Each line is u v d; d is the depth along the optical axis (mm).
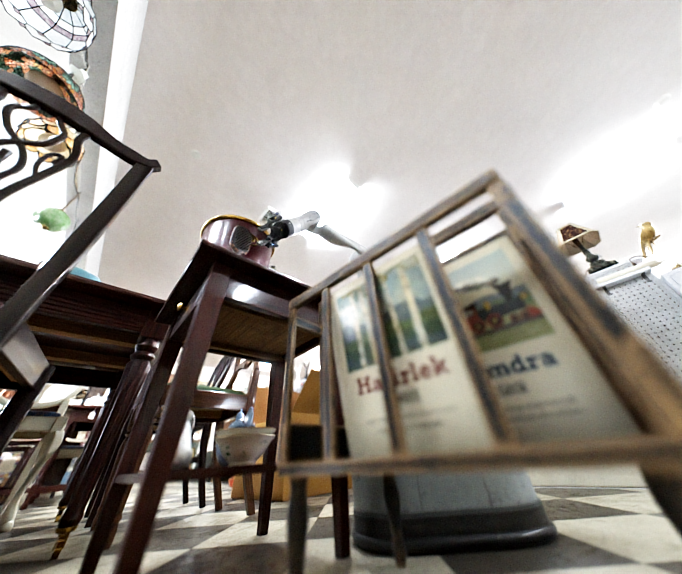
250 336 829
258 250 942
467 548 478
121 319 943
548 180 3529
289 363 481
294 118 2694
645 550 431
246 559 531
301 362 9282
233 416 1244
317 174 3238
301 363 9306
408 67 2400
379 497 550
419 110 2707
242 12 2042
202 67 2306
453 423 280
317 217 1077
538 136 3016
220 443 556
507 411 322
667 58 2469
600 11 2168
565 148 3160
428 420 299
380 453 327
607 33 2289
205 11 2025
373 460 283
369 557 492
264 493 751
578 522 607
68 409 2308
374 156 3090
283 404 442
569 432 279
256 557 538
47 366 697
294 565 316
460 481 544
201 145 2859
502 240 389
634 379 176
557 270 235
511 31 2237
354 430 365
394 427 283
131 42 2014
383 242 427
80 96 1628
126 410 837
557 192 3708
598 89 2650
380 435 335
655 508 674
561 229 1840
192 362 473
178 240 4013
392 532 465
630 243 4793
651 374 171
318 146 2950
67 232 3148
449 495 531
